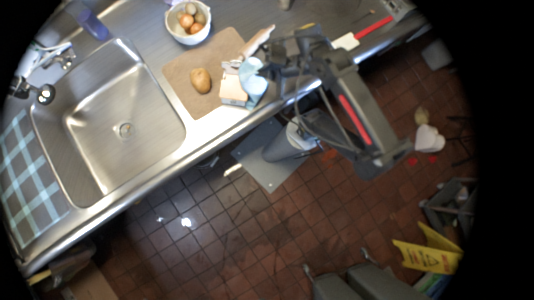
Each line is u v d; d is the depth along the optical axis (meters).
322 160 1.630
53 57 0.698
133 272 1.601
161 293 1.595
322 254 1.605
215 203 1.621
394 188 1.622
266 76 0.584
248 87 0.666
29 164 0.766
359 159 0.469
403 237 1.607
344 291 1.207
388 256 1.602
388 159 0.393
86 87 0.927
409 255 1.488
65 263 0.928
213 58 0.776
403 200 1.620
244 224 1.614
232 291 1.595
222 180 1.627
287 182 1.625
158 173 0.710
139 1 0.791
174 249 1.608
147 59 0.781
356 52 0.716
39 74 0.781
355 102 0.411
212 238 1.611
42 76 0.780
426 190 1.621
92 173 0.974
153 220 1.616
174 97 0.775
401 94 1.652
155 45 0.783
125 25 0.787
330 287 1.293
